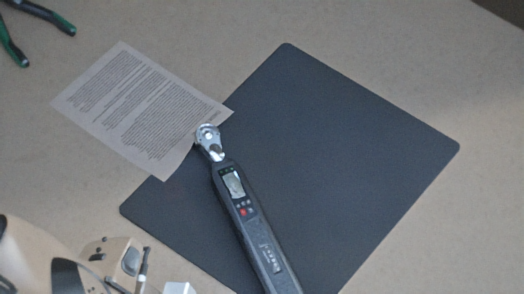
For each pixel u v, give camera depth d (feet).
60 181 5.762
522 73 6.119
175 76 6.099
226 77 6.100
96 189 5.739
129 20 6.298
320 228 5.613
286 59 6.147
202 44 6.214
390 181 5.754
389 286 5.466
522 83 6.085
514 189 5.747
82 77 6.094
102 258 4.362
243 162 5.809
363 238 5.585
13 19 6.299
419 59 6.166
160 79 6.089
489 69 6.132
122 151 5.854
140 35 6.244
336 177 5.765
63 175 5.781
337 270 5.495
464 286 5.467
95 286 3.971
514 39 6.238
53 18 6.235
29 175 5.780
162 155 5.833
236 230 5.534
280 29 6.269
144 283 4.463
